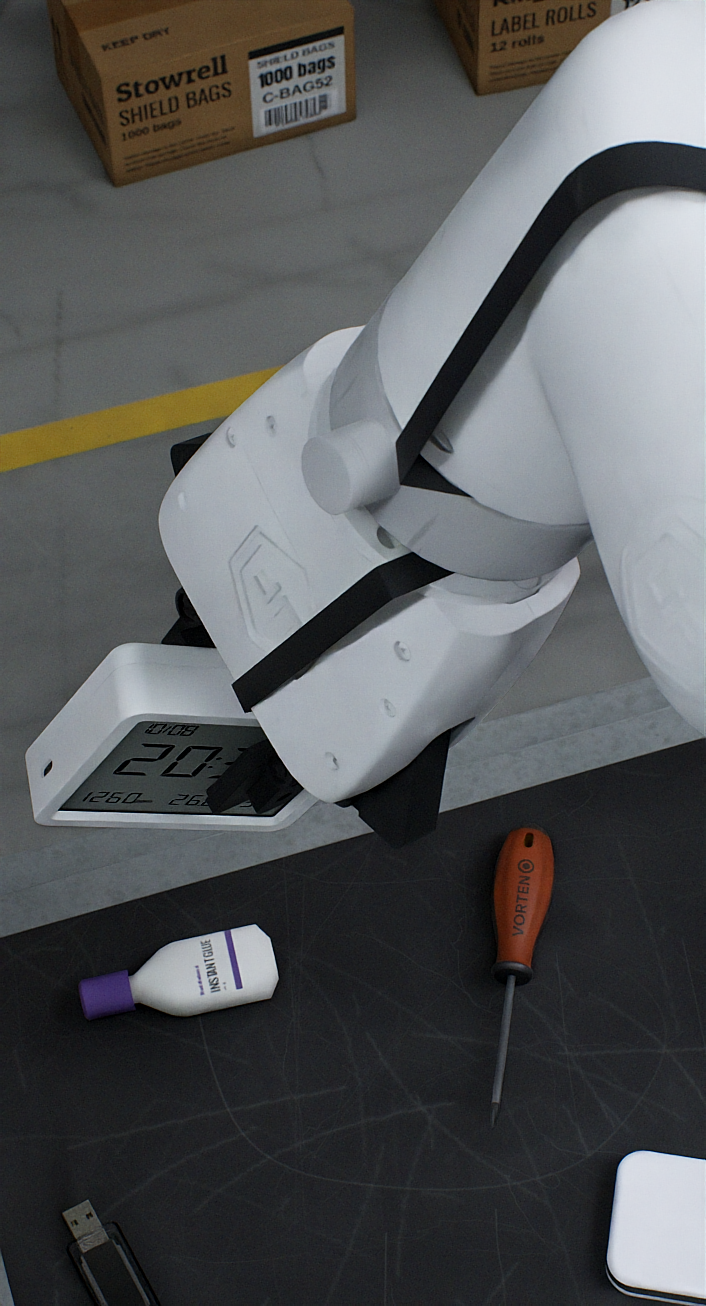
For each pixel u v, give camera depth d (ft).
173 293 8.494
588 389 1.529
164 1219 3.157
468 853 3.492
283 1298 3.088
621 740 3.609
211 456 2.040
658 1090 3.254
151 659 2.219
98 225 8.717
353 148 8.939
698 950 3.385
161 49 8.499
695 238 1.475
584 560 7.707
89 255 8.622
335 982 3.367
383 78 9.179
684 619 1.468
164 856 3.502
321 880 3.470
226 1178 3.191
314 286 8.499
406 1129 3.228
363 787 2.066
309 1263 3.116
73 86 8.966
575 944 3.395
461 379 1.618
